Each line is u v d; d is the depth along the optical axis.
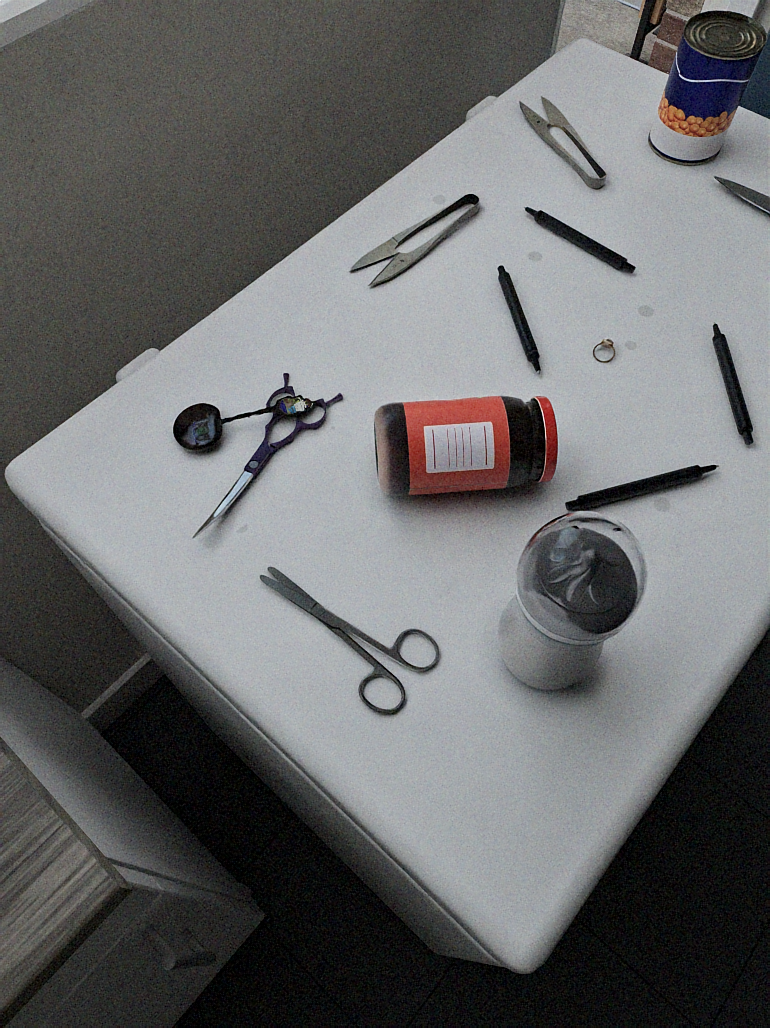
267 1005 1.189
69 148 0.687
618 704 0.521
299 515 0.594
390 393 0.653
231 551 0.579
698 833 1.308
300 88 0.856
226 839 1.304
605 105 0.848
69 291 0.777
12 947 0.452
